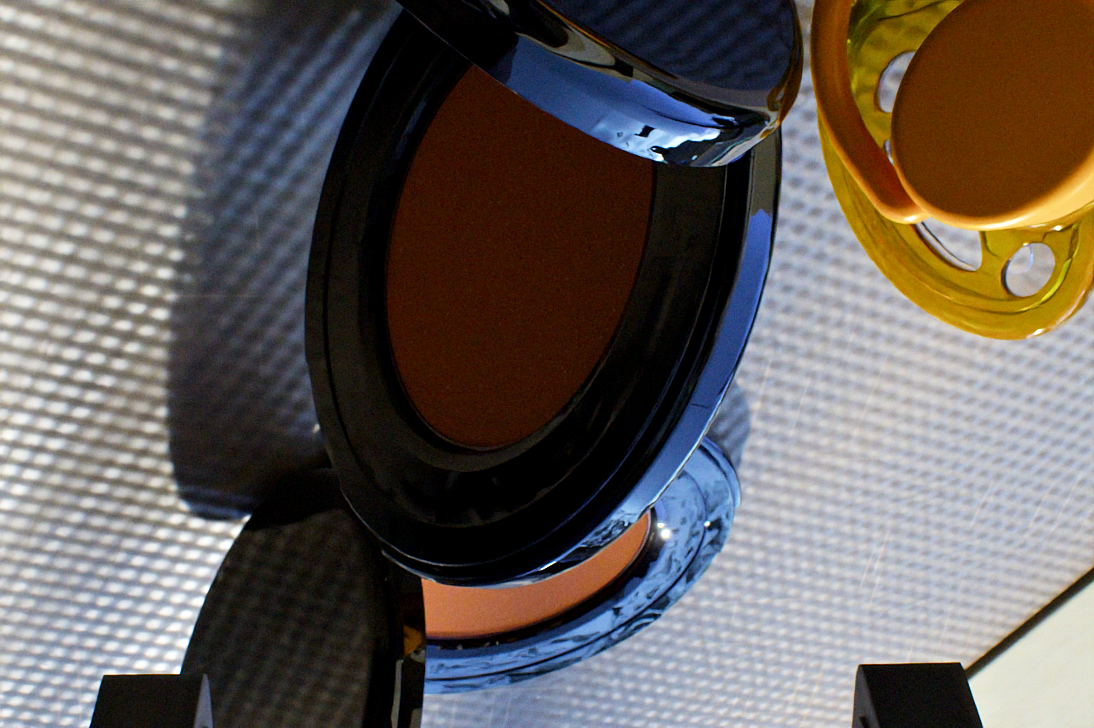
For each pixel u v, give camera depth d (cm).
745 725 35.7
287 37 22.3
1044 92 21.3
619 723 34.6
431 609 30.1
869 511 31.8
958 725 9.3
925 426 30.5
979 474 31.8
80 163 22.9
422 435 20.7
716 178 18.2
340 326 22.0
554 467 19.1
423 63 21.7
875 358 29.0
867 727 9.5
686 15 16.2
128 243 24.0
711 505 29.5
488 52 14.6
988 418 30.8
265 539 26.9
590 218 19.7
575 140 20.0
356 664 23.9
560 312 19.7
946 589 34.0
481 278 20.7
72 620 28.9
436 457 20.4
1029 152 21.5
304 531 25.9
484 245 20.8
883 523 32.1
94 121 22.5
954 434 30.8
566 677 33.1
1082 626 35.8
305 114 23.2
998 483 32.1
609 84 14.9
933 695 9.5
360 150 22.3
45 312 24.4
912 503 31.9
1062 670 36.8
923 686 9.5
